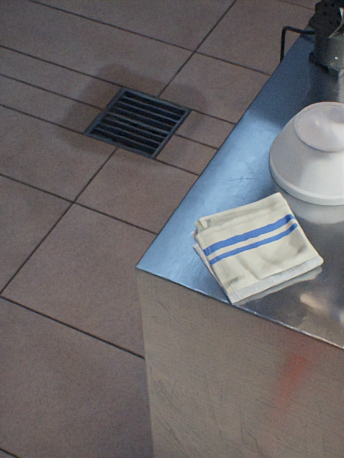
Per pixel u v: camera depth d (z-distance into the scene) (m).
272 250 1.163
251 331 1.140
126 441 2.016
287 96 1.348
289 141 1.219
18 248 2.353
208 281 1.147
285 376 1.177
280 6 2.928
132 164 2.523
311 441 1.247
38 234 2.380
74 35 2.865
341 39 1.332
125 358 2.146
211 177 1.254
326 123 1.222
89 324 2.206
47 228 2.392
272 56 2.782
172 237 1.191
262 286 1.132
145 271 1.161
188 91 2.697
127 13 2.925
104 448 2.007
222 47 2.813
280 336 1.120
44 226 2.396
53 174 2.508
